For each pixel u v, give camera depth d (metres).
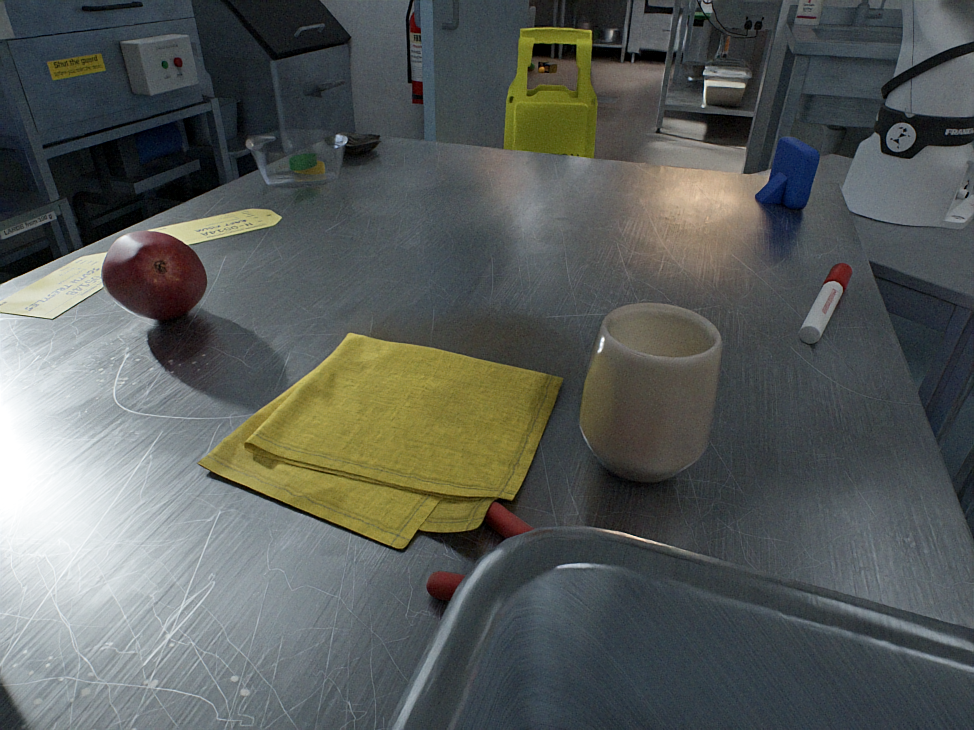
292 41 2.849
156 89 2.202
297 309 0.519
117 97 2.158
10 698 0.251
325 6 3.216
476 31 2.395
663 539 0.324
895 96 0.883
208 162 3.104
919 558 0.316
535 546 0.188
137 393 0.420
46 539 0.317
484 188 0.783
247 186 0.775
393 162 0.869
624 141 4.606
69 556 0.309
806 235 0.672
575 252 0.625
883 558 0.316
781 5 2.632
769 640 0.175
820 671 0.173
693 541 0.323
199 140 2.759
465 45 2.320
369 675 0.261
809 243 0.654
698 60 6.274
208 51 2.813
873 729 0.174
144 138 2.526
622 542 0.190
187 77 2.319
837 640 0.167
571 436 0.391
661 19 7.343
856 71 2.129
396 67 3.257
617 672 0.198
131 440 0.381
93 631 0.276
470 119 2.505
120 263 0.454
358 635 0.276
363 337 0.467
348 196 0.750
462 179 0.811
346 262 0.596
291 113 2.923
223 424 0.395
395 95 3.331
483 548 0.317
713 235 0.668
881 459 0.378
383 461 0.362
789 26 2.492
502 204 0.736
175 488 0.348
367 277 0.571
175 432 0.388
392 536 0.320
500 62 2.712
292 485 0.348
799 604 0.173
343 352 0.450
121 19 2.117
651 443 0.323
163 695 0.253
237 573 0.302
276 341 0.477
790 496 0.351
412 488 0.346
